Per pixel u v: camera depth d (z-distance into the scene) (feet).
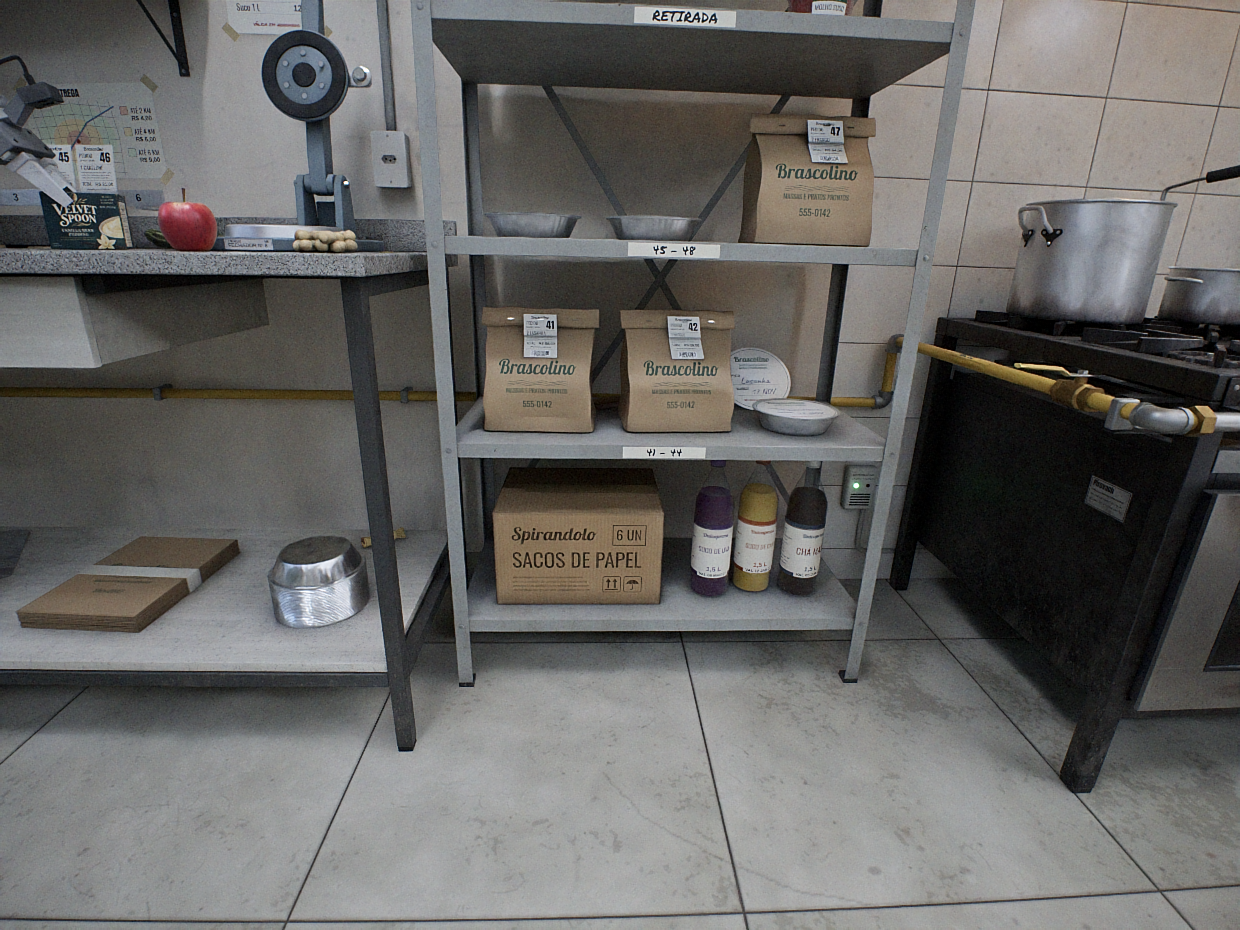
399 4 4.271
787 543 4.492
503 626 4.205
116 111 4.398
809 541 4.397
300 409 5.193
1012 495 4.308
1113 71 4.574
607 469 5.005
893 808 3.448
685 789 3.552
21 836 3.103
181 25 4.236
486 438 3.867
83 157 3.988
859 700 4.303
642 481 4.759
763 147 3.711
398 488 5.465
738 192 4.780
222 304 3.948
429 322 5.005
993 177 4.794
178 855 3.054
